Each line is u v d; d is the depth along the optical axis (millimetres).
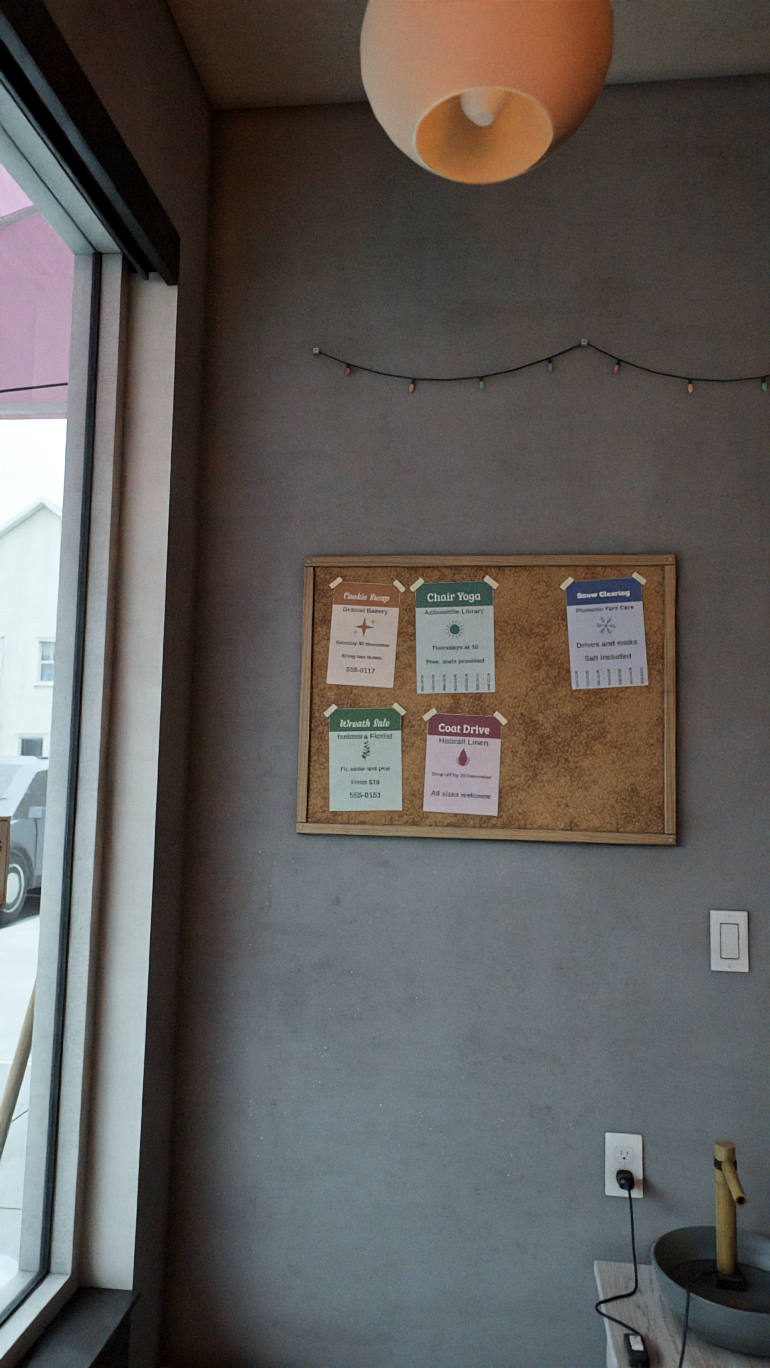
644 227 1950
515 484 1936
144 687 1805
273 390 2015
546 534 1919
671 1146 1791
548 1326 1790
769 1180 1766
